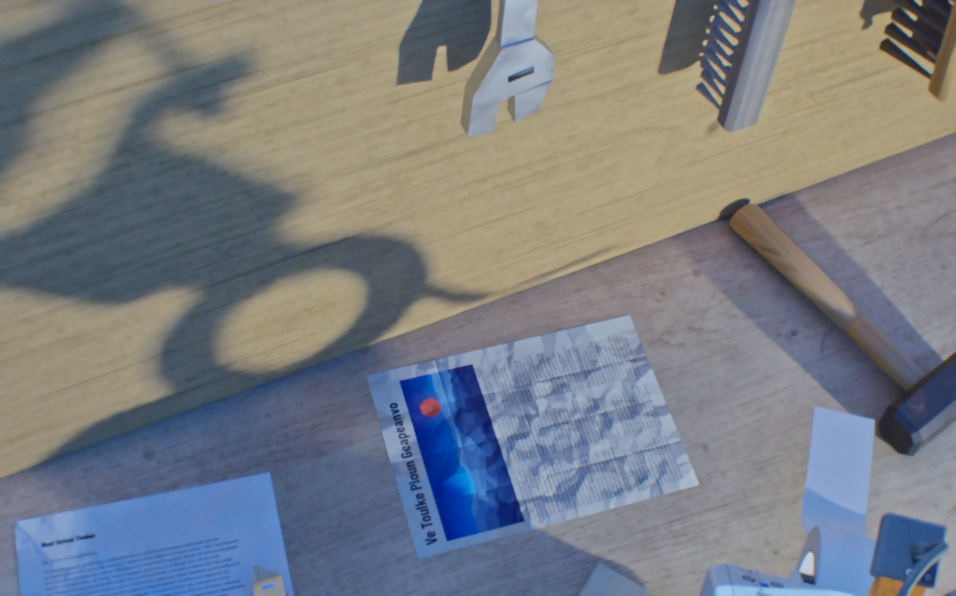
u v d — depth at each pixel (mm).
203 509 946
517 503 962
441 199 908
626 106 915
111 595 902
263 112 749
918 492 981
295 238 868
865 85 1047
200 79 702
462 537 944
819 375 1040
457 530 947
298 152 794
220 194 793
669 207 1068
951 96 910
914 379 1006
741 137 1026
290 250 876
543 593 922
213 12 665
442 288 1011
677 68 903
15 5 600
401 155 844
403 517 951
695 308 1073
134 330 870
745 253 1109
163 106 706
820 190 1155
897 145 1170
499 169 909
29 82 645
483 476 974
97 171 724
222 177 780
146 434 980
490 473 976
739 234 1107
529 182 941
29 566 911
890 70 1045
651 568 936
